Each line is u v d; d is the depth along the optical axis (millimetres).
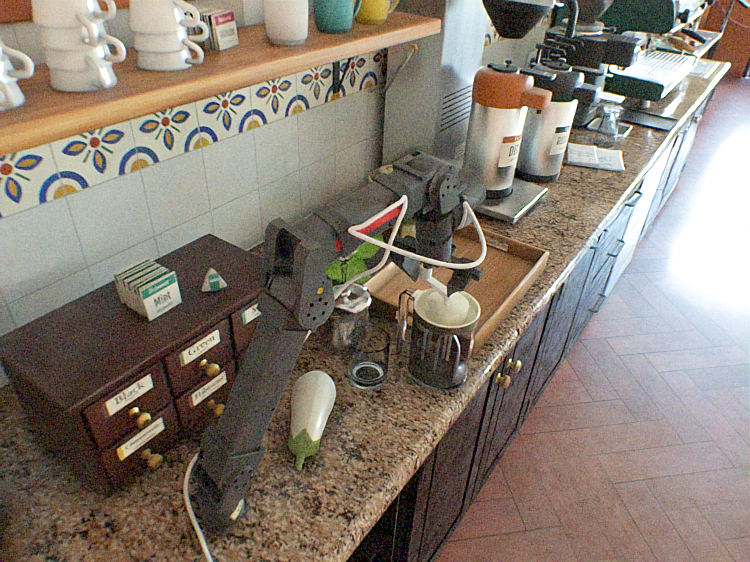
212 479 788
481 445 1517
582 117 2259
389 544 1277
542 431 2150
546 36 2196
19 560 749
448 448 1229
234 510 782
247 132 1265
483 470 1690
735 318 2804
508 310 1232
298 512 826
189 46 847
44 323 837
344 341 1087
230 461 725
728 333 2702
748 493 1964
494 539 1779
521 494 1918
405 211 718
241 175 1299
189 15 949
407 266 949
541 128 1725
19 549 762
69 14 701
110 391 754
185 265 980
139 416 781
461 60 1552
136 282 841
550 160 1781
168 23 818
